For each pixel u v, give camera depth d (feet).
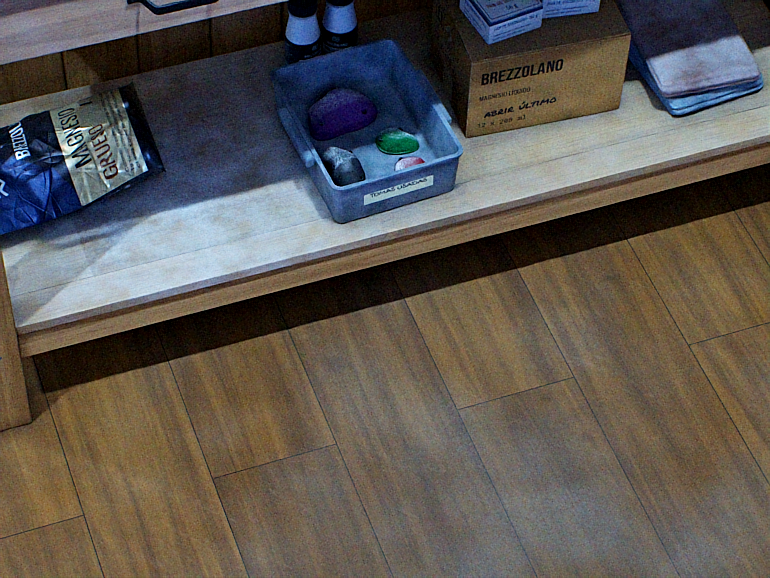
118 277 9.742
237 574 9.538
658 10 10.708
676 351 10.436
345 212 9.916
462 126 10.377
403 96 10.479
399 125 10.412
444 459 9.978
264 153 10.278
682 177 10.482
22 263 9.784
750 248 10.890
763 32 10.918
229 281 9.845
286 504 9.791
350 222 9.997
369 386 10.251
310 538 9.672
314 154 9.895
